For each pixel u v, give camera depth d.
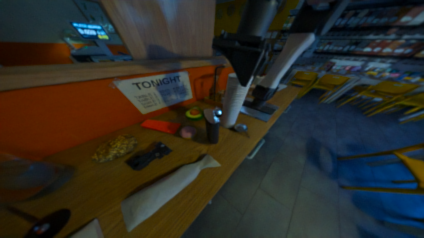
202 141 0.335
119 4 0.258
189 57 0.489
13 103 0.194
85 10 2.187
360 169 1.066
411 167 0.697
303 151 1.228
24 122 0.216
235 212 0.756
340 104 2.338
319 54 2.711
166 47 0.394
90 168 0.252
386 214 0.777
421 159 0.828
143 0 0.280
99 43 1.015
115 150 0.265
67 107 0.246
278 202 0.814
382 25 1.950
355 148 1.294
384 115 1.998
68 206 0.193
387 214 0.777
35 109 0.216
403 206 0.821
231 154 0.298
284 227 0.701
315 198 0.844
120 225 0.176
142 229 0.173
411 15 1.735
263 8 0.144
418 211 0.798
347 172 1.034
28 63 2.130
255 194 0.853
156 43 0.364
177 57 0.450
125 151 0.274
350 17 2.079
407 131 1.613
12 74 0.172
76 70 0.214
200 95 0.574
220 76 0.590
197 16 0.395
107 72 0.248
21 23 1.853
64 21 2.111
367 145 1.342
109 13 0.257
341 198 0.851
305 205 0.804
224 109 0.313
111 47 2.777
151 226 0.176
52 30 2.085
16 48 1.958
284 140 1.364
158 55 0.394
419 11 1.681
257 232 0.678
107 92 0.280
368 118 1.888
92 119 0.296
